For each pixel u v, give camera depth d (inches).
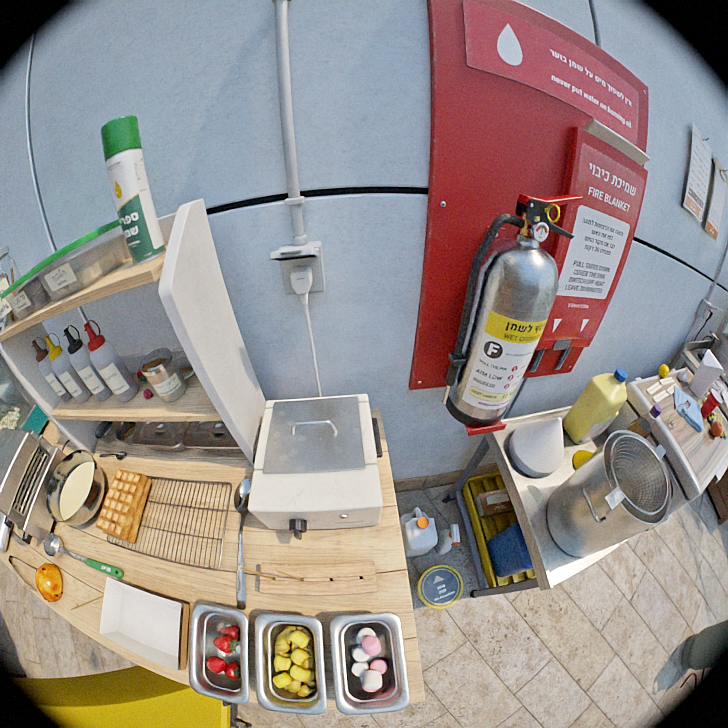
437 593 30.75
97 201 12.31
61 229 12.39
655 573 22.38
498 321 15.74
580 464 25.58
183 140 11.56
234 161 13.47
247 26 6.59
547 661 19.64
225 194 14.92
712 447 13.68
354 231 17.91
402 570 15.49
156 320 20.75
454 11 5.89
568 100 9.16
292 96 11.01
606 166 11.62
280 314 22.03
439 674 23.10
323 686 7.94
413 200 16.54
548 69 7.75
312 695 7.96
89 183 11.02
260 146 13.09
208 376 14.24
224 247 17.55
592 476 16.82
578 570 16.82
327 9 6.44
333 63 9.61
